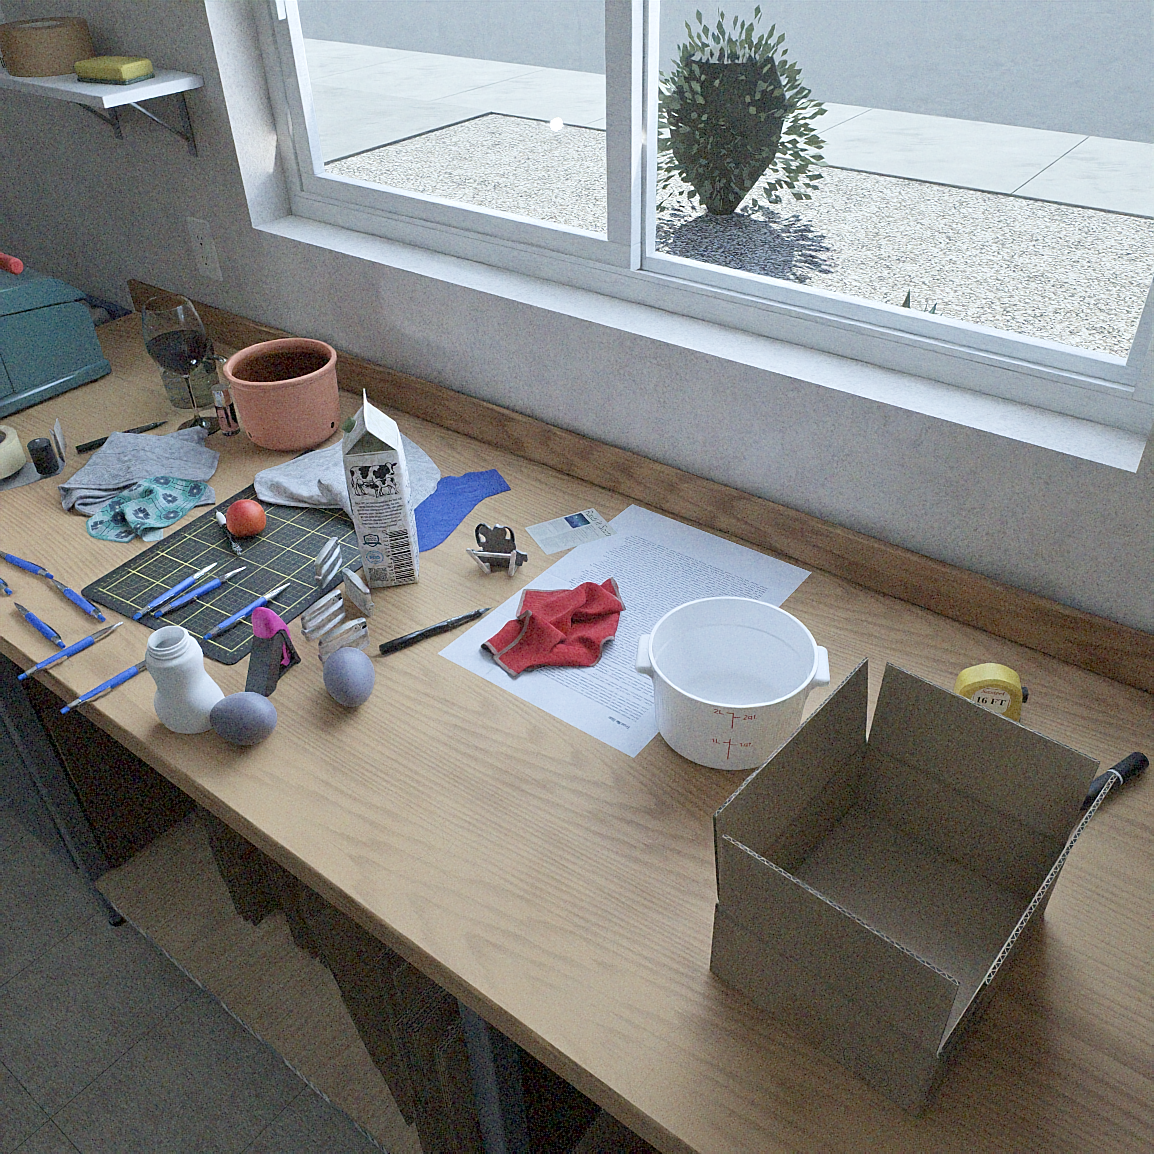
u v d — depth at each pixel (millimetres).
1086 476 1127
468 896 981
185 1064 1780
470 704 1194
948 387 1264
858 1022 791
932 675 1211
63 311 1833
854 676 929
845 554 1346
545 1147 1397
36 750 1716
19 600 1380
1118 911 947
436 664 1252
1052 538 1188
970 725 908
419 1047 1087
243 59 1717
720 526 1459
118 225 2128
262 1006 1703
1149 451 1072
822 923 757
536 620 1245
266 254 1860
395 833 1044
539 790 1085
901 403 1233
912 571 1294
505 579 1388
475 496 1553
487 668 1243
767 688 1196
